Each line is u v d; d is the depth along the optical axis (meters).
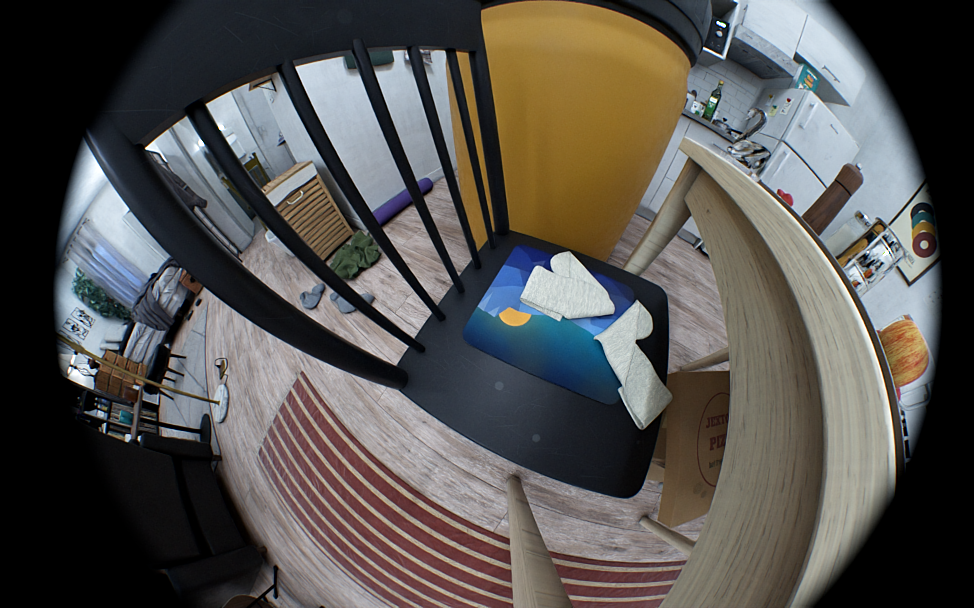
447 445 0.537
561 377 0.255
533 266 0.365
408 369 0.262
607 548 0.275
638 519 0.324
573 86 0.265
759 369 0.058
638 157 0.394
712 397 0.238
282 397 0.538
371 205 1.114
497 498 0.436
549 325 0.299
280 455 0.380
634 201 0.568
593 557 0.262
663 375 0.245
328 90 0.437
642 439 0.195
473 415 0.230
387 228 1.165
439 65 0.815
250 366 0.580
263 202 0.064
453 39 0.105
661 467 0.289
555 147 0.408
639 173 0.448
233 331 0.680
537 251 0.388
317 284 0.913
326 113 0.516
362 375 0.175
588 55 0.194
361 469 0.445
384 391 0.628
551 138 0.391
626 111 0.283
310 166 0.636
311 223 0.810
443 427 0.572
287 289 0.895
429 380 0.254
